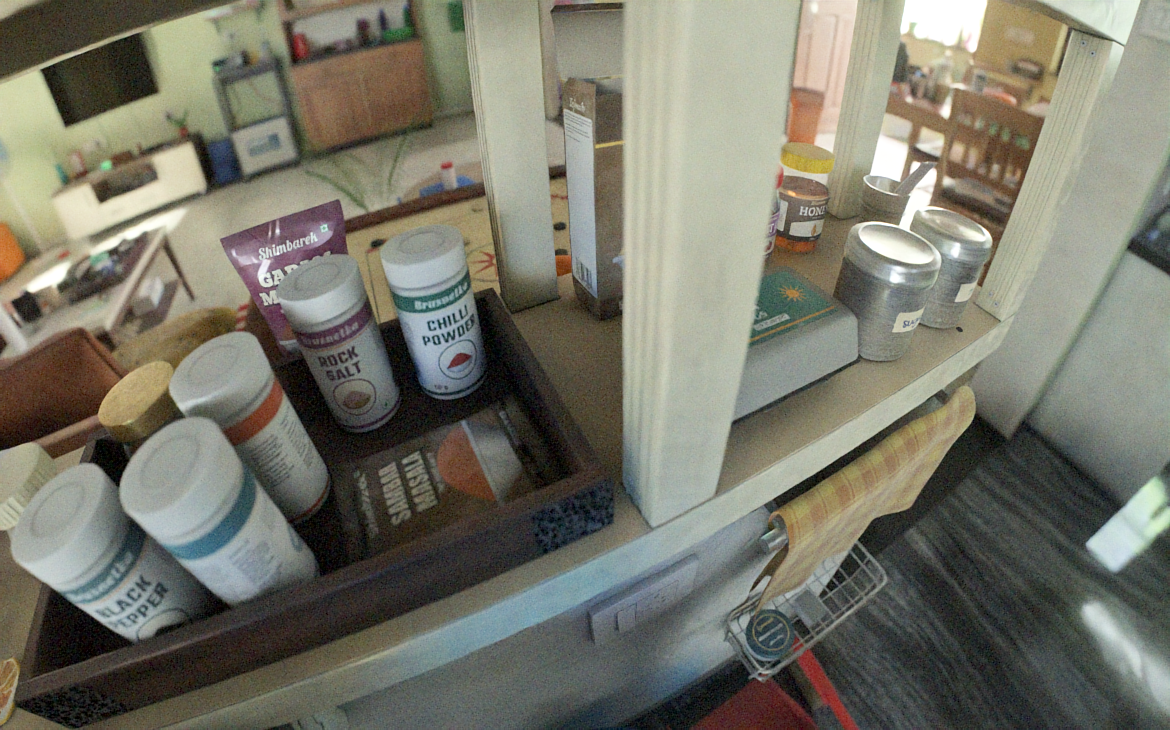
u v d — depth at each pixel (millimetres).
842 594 1117
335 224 351
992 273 464
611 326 461
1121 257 1061
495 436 335
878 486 471
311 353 304
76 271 1624
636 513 316
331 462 335
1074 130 333
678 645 672
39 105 2521
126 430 242
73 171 2953
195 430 198
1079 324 1148
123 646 216
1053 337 1218
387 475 308
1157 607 941
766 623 702
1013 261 437
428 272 310
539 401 337
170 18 212
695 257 190
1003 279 454
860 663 986
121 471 311
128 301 1509
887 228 408
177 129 3206
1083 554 1106
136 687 187
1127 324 1093
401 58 3731
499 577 283
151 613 188
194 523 177
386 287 960
